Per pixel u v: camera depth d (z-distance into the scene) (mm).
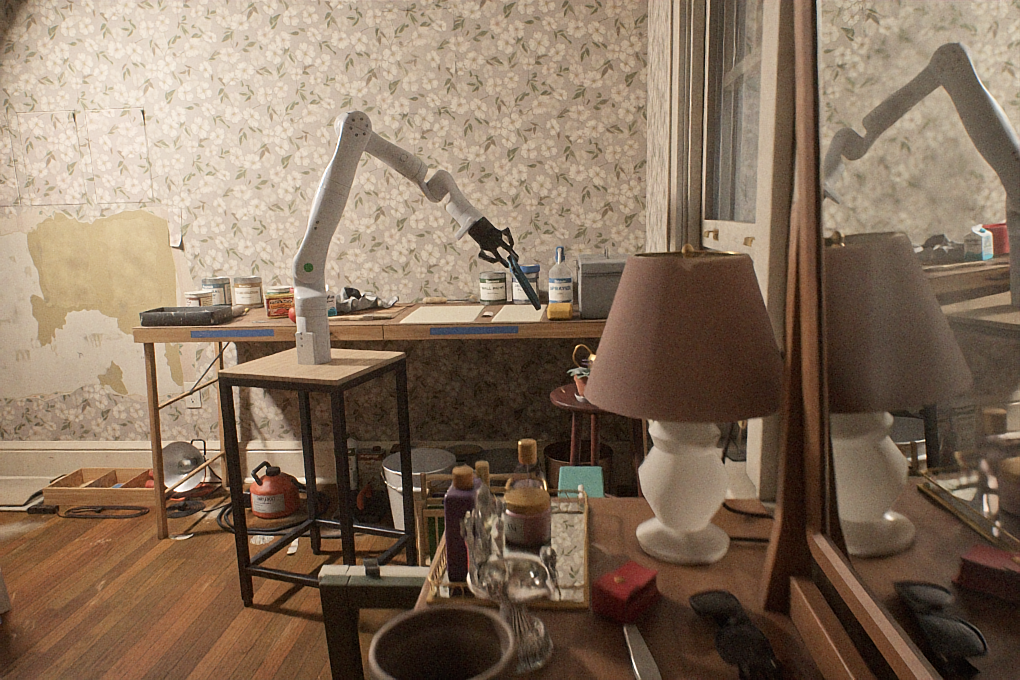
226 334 2413
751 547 884
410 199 2869
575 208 2824
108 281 3037
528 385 2977
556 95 2749
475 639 584
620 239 2833
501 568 707
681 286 764
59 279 3053
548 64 2730
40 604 2177
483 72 2754
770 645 647
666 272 773
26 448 3196
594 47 2705
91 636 2002
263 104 2844
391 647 563
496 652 567
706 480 834
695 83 1829
